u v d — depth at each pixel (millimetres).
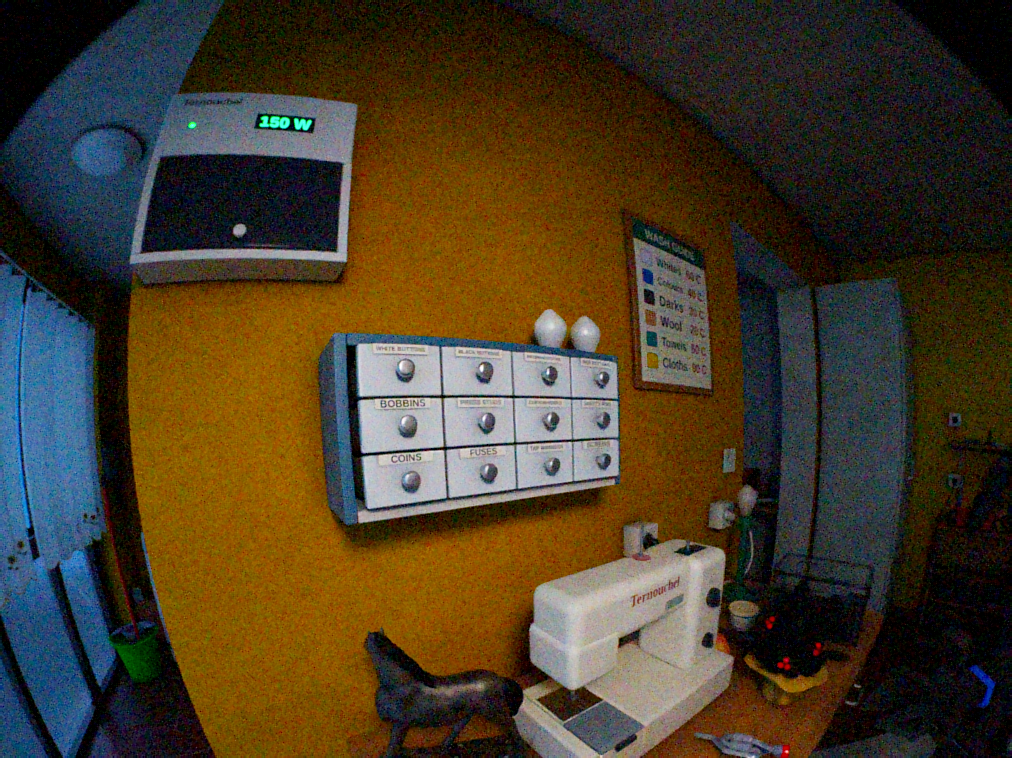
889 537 1583
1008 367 1272
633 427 972
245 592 541
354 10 432
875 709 388
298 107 395
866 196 1240
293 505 573
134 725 1296
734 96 879
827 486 1854
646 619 573
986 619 1483
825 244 1852
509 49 636
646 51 750
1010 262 1059
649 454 1018
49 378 1094
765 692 640
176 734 1326
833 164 1097
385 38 489
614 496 960
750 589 1093
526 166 715
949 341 1579
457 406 515
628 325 927
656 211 954
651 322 955
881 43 377
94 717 1218
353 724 657
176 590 479
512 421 565
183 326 445
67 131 451
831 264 1984
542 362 581
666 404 1038
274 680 573
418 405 484
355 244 566
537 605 551
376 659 484
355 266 573
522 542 823
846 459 1748
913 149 783
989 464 1478
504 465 566
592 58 770
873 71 515
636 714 557
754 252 1435
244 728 544
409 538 687
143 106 581
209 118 328
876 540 1643
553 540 869
